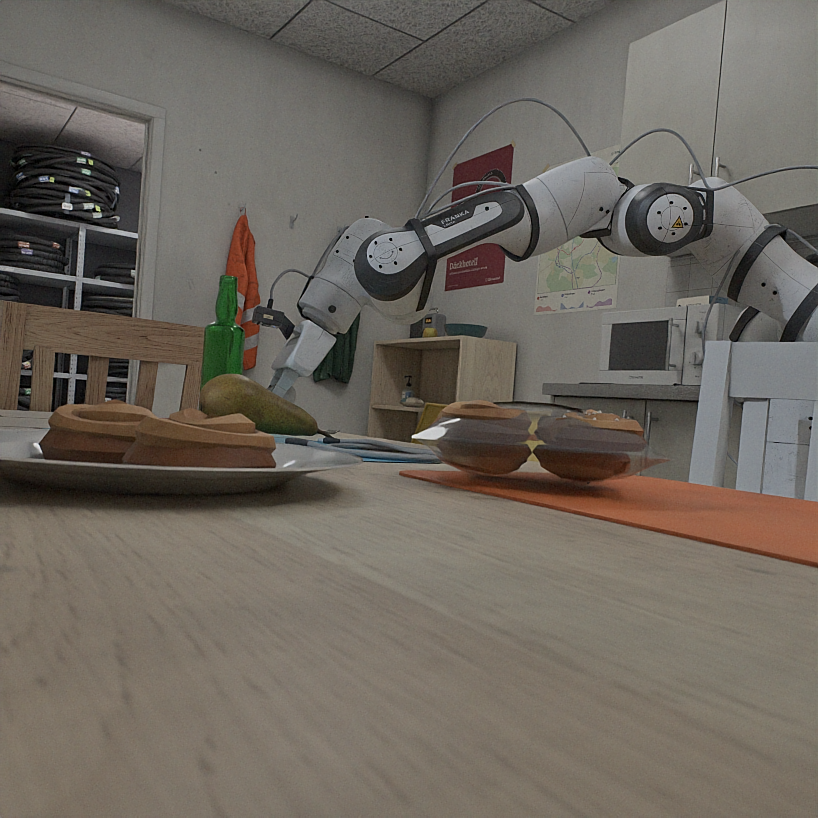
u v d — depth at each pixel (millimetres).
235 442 389
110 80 3433
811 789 118
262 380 3894
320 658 159
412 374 4247
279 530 306
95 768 108
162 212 3581
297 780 108
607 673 163
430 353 4207
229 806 100
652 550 326
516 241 1105
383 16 3524
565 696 148
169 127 3583
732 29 2404
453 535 325
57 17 3308
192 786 105
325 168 4040
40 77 3267
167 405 3632
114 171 5843
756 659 182
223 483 380
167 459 378
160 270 3587
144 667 147
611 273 3181
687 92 2527
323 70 4009
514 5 3350
